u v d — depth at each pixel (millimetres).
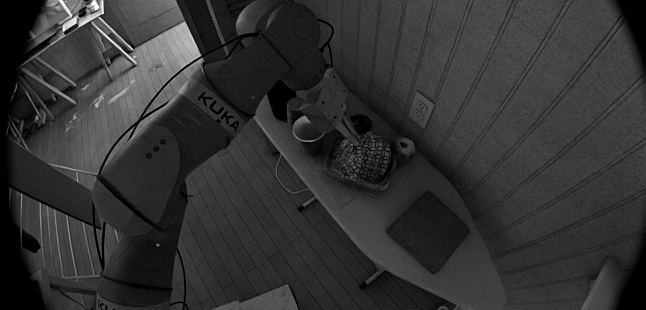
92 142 2020
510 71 451
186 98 384
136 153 324
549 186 502
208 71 398
